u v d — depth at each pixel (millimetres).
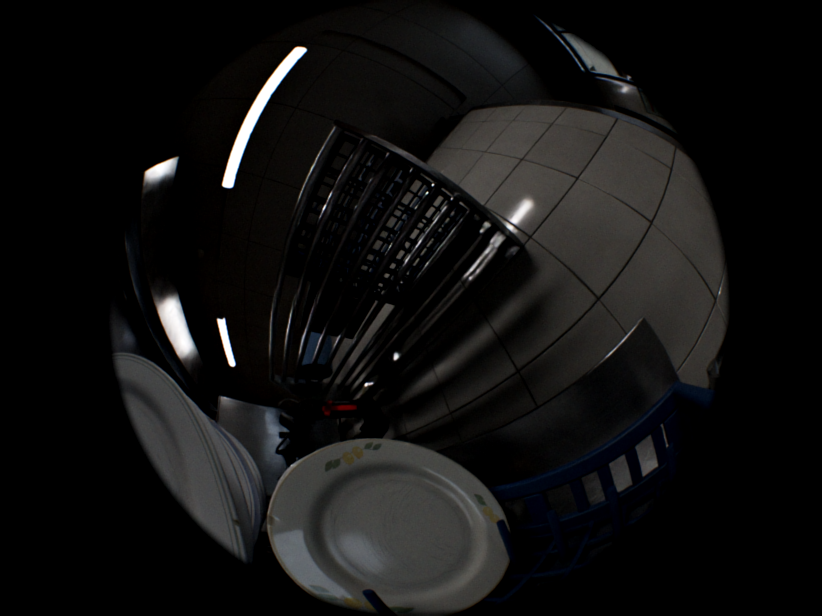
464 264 512
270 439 590
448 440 398
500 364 360
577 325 255
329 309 606
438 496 122
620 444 64
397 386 618
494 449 276
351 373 891
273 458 529
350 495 97
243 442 476
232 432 466
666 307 115
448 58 571
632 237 175
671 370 78
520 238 385
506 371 345
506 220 428
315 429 789
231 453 110
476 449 304
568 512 71
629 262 183
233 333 1811
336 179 345
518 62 517
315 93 618
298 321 2075
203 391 1459
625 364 152
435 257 556
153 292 426
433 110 964
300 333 2222
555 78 563
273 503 51
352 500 93
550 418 223
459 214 516
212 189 729
